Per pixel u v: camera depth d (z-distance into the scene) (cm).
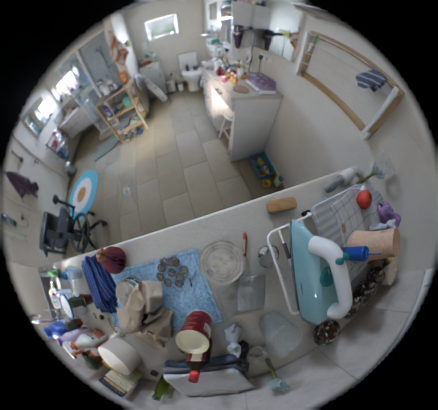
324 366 11.8
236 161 148.1
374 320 13.7
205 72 92.6
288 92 68.3
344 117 40.3
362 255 17.7
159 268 33.4
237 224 37.7
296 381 11.5
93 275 29.1
